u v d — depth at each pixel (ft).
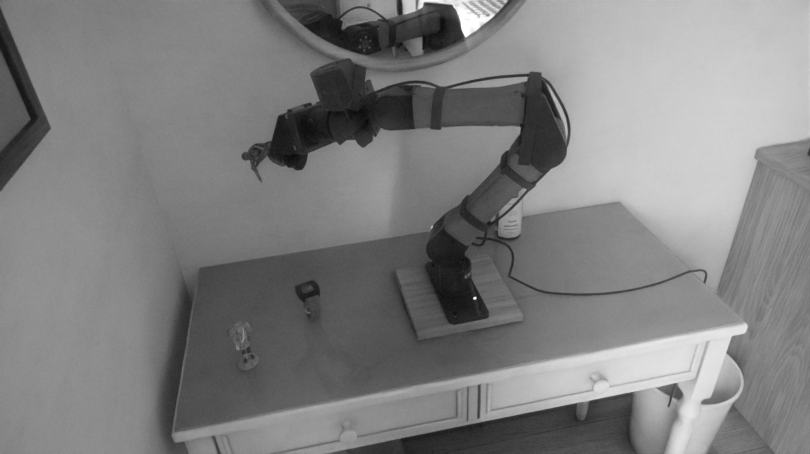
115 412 2.675
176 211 4.006
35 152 2.297
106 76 3.289
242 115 3.737
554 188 4.504
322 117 3.200
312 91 3.739
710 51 4.127
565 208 4.627
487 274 3.831
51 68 2.571
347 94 3.012
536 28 3.798
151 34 3.382
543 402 3.514
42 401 2.056
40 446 1.997
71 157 2.633
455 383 3.186
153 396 3.228
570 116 4.193
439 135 4.076
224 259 4.283
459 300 3.578
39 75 2.441
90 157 2.859
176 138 3.735
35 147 2.190
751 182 4.771
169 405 3.489
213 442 3.168
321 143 3.392
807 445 4.624
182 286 4.230
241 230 4.181
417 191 4.285
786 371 4.718
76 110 2.777
